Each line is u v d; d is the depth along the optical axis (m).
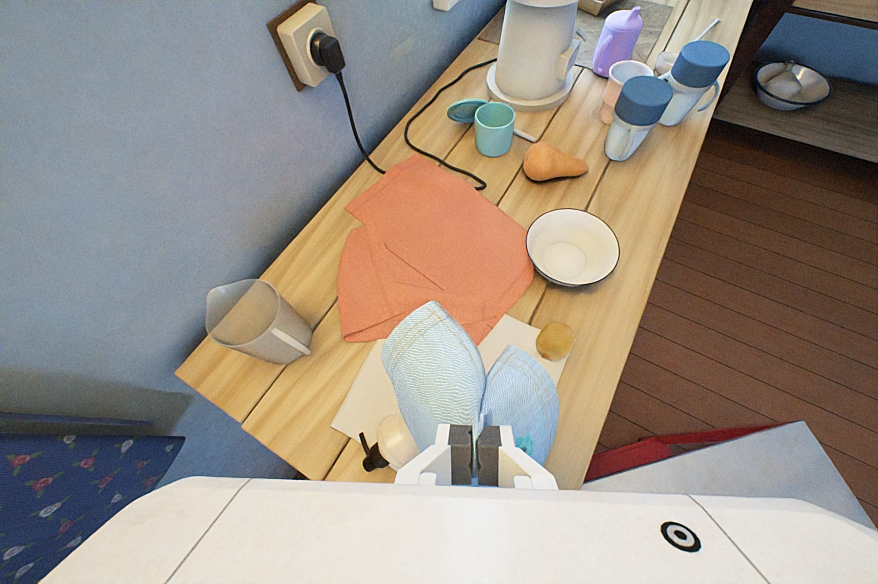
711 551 0.079
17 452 0.346
